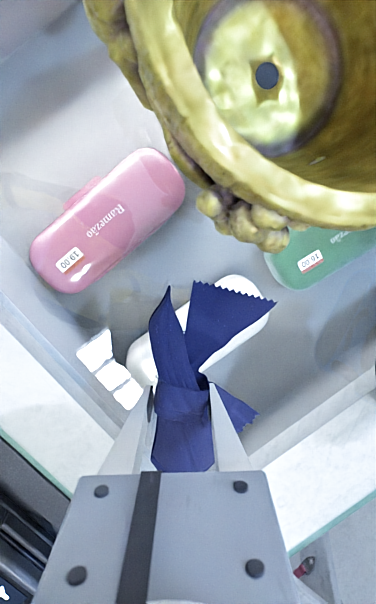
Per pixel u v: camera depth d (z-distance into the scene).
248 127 0.249
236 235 0.159
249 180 0.137
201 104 0.127
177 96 0.126
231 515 0.150
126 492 0.162
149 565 0.124
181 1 0.162
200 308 0.288
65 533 0.143
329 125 0.249
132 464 0.206
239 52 0.237
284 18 0.236
